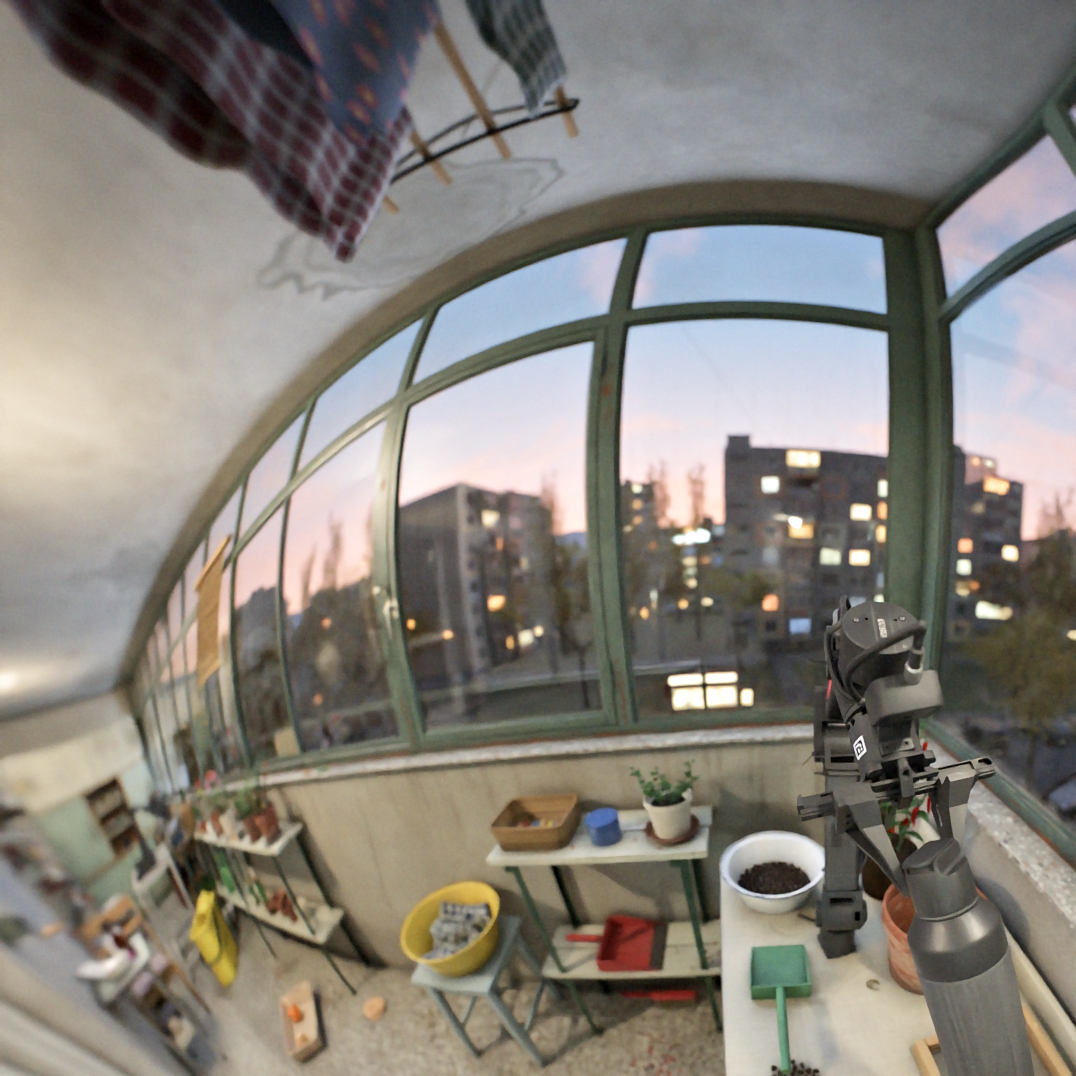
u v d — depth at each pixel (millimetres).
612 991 1408
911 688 266
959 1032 262
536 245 308
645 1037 1247
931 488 907
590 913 1268
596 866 1196
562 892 1183
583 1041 1192
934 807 355
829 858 630
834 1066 503
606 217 307
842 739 631
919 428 868
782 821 1238
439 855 1078
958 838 308
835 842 630
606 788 1097
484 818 1061
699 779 1136
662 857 955
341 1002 933
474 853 1100
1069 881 556
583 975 1086
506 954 1028
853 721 363
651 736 1079
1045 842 651
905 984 611
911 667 254
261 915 737
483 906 1074
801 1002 603
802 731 1116
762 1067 499
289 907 830
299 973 896
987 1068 256
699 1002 1406
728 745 1110
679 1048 1224
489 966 959
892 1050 523
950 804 315
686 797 1015
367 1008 970
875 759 332
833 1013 584
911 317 709
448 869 1105
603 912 1275
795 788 1199
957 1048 266
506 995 1297
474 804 1036
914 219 451
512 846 903
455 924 963
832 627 366
